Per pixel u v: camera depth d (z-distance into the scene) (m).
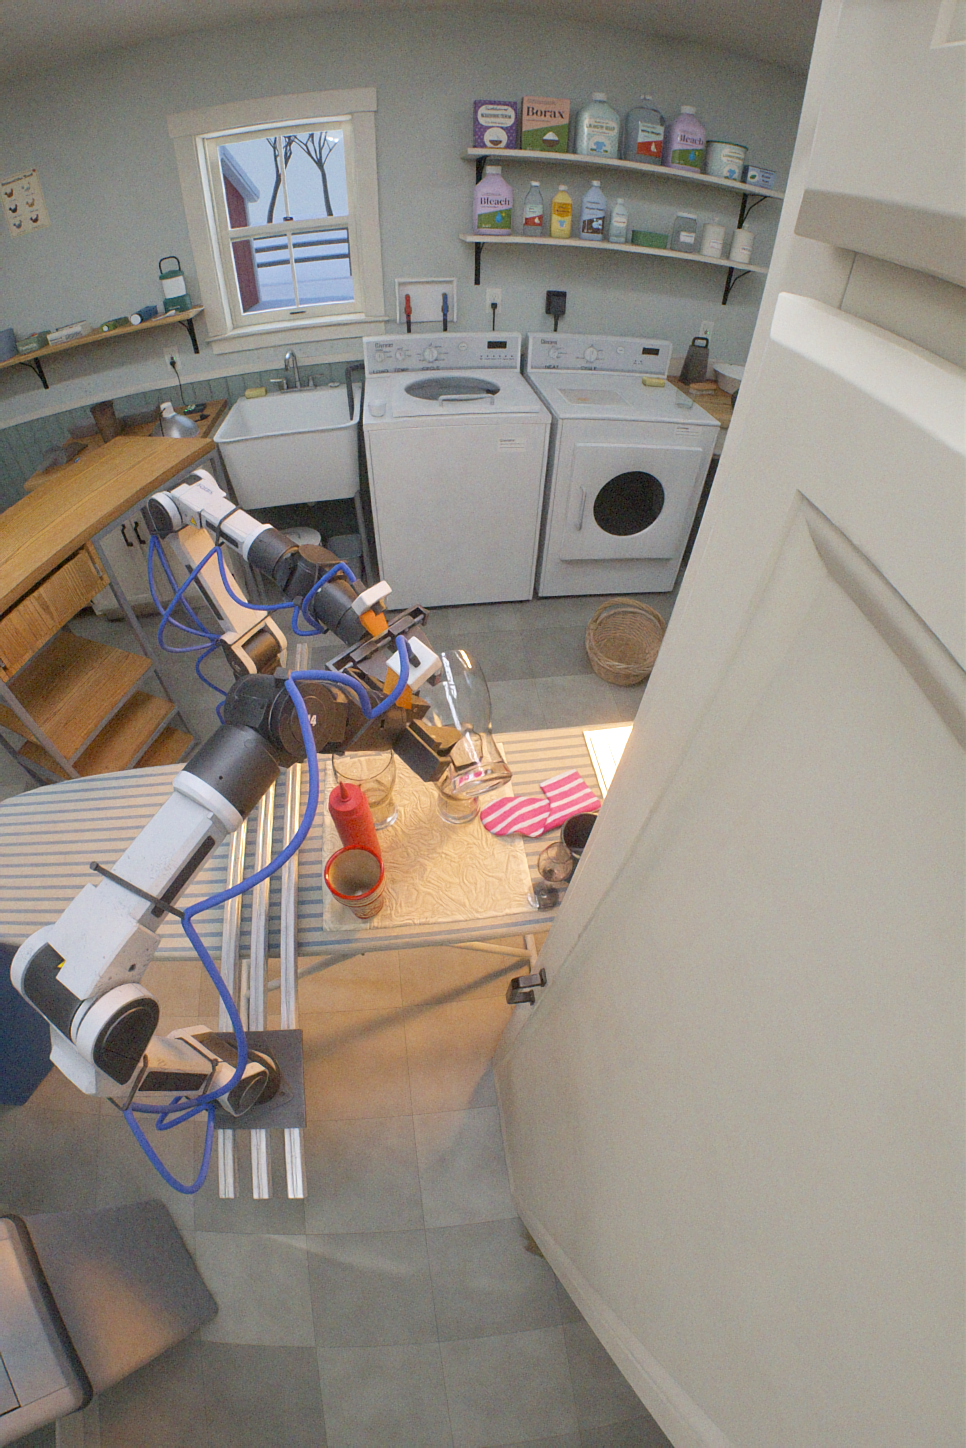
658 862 0.247
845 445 0.098
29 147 1.187
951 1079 0.082
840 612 0.118
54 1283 0.577
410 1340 0.913
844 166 0.070
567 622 2.508
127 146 1.309
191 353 2.057
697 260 1.767
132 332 1.917
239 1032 0.366
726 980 0.185
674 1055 0.231
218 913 0.782
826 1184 0.117
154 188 1.470
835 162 0.071
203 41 1.070
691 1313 0.189
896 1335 0.075
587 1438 0.735
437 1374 0.856
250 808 0.380
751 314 2.149
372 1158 1.213
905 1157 0.090
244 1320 0.914
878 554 0.096
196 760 0.365
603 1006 0.345
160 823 0.348
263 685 0.405
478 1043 1.415
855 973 0.117
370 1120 1.277
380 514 2.117
